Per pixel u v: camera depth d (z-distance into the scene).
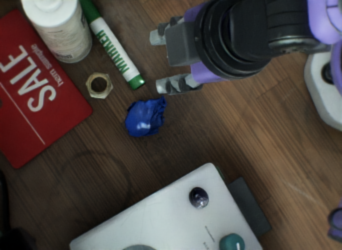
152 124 0.983
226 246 0.870
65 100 0.995
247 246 0.898
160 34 0.819
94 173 0.991
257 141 0.996
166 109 0.999
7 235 0.843
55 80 0.997
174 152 0.994
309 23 0.629
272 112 0.999
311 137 0.997
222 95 1.001
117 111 0.998
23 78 0.997
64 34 0.841
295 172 0.993
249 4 0.674
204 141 0.996
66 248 0.983
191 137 0.996
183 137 0.996
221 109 0.999
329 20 0.615
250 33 0.673
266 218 0.927
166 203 0.867
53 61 0.999
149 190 0.990
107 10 1.008
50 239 0.984
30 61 0.999
